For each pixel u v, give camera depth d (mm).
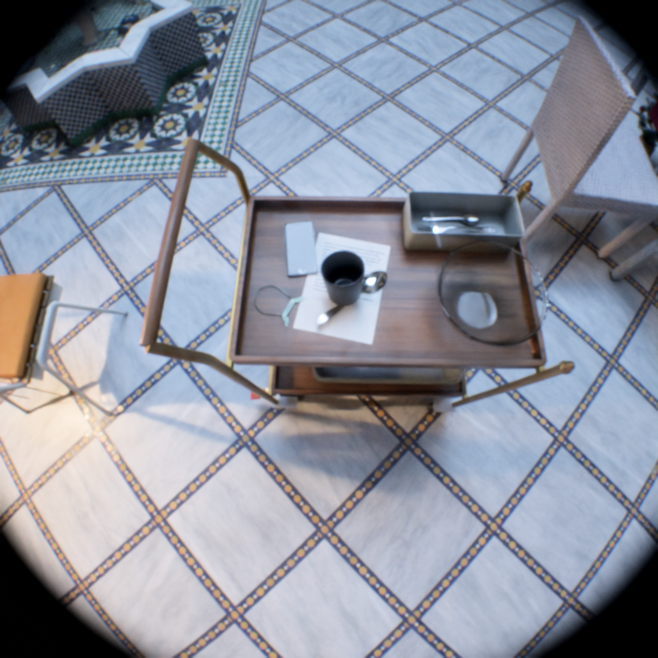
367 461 1312
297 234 792
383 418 1368
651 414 1354
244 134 1897
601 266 1607
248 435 1345
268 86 2044
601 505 1234
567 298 1547
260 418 1368
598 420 1353
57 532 1196
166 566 1173
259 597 1143
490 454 1317
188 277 1585
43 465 1287
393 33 2255
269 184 1771
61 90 1609
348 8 2378
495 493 1265
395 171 1798
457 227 786
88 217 1712
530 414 1368
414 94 2015
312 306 738
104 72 1662
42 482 1263
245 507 1253
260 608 1129
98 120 1895
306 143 1868
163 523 1227
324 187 1762
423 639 1090
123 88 1772
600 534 1195
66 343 1474
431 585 1156
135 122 1955
